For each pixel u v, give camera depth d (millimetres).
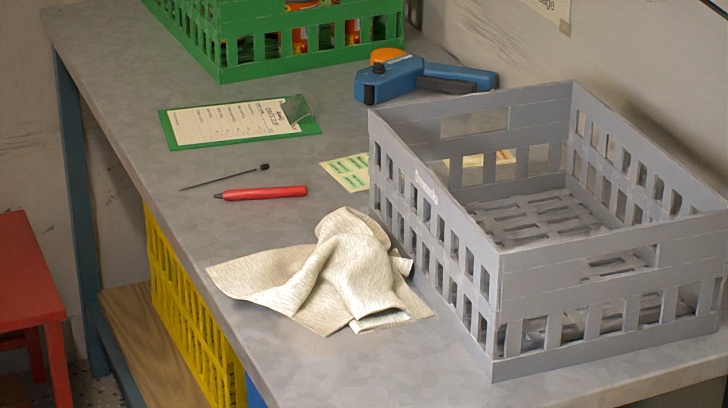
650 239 1501
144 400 2573
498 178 1962
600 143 1808
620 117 1745
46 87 2715
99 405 2890
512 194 1903
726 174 1711
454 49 2397
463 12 2335
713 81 1699
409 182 1668
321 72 2309
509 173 1976
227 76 2259
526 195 1903
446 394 1501
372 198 1816
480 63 2312
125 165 2053
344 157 2020
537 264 1461
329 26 2487
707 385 1840
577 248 1470
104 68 2329
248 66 2268
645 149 1693
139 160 2013
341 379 1526
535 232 1810
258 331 1611
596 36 1944
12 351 2957
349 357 1564
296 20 2267
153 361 2659
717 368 1572
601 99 1966
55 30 2496
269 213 1869
